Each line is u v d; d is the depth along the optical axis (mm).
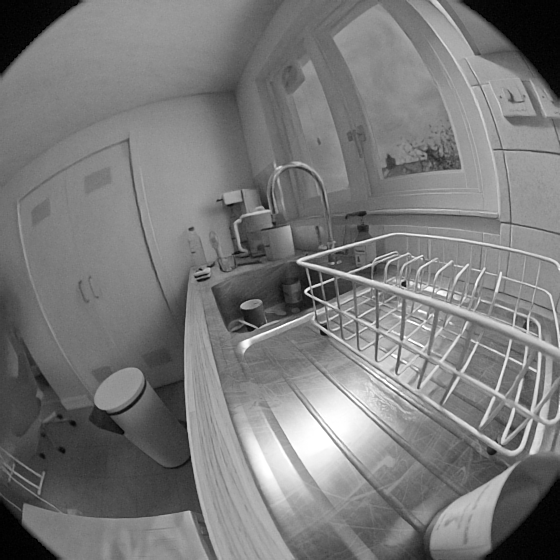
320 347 282
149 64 451
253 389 223
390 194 524
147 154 976
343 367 231
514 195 138
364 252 486
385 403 162
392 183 511
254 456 135
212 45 474
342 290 584
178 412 1151
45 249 785
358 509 71
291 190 1049
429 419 121
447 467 68
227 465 130
